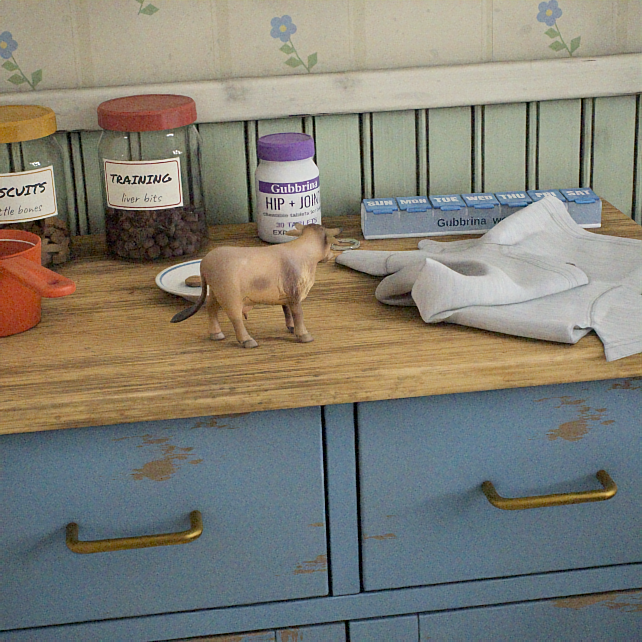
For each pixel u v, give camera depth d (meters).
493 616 1.079
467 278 1.049
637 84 1.364
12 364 1.013
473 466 1.030
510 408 1.018
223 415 0.988
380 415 1.005
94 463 0.987
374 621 1.066
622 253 1.202
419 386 0.979
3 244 1.117
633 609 1.095
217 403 0.962
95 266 1.236
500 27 1.349
